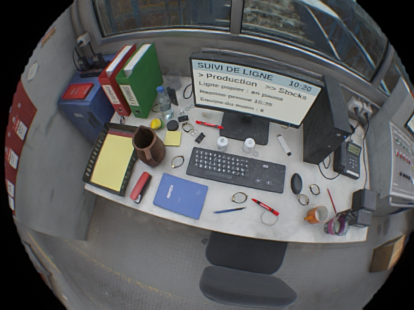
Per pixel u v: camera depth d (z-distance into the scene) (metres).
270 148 0.918
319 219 0.759
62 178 1.030
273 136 0.944
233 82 0.694
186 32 0.784
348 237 0.727
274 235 0.759
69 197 1.126
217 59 0.605
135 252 1.363
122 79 0.697
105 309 1.047
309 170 0.875
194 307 1.180
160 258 1.357
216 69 0.649
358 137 0.961
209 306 1.188
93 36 0.777
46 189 0.836
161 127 0.938
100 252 1.328
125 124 0.894
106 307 1.064
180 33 0.794
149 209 0.800
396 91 0.546
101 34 0.790
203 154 0.888
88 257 1.287
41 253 1.141
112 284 1.206
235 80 0.682
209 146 0.919
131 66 0.736
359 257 1.264
